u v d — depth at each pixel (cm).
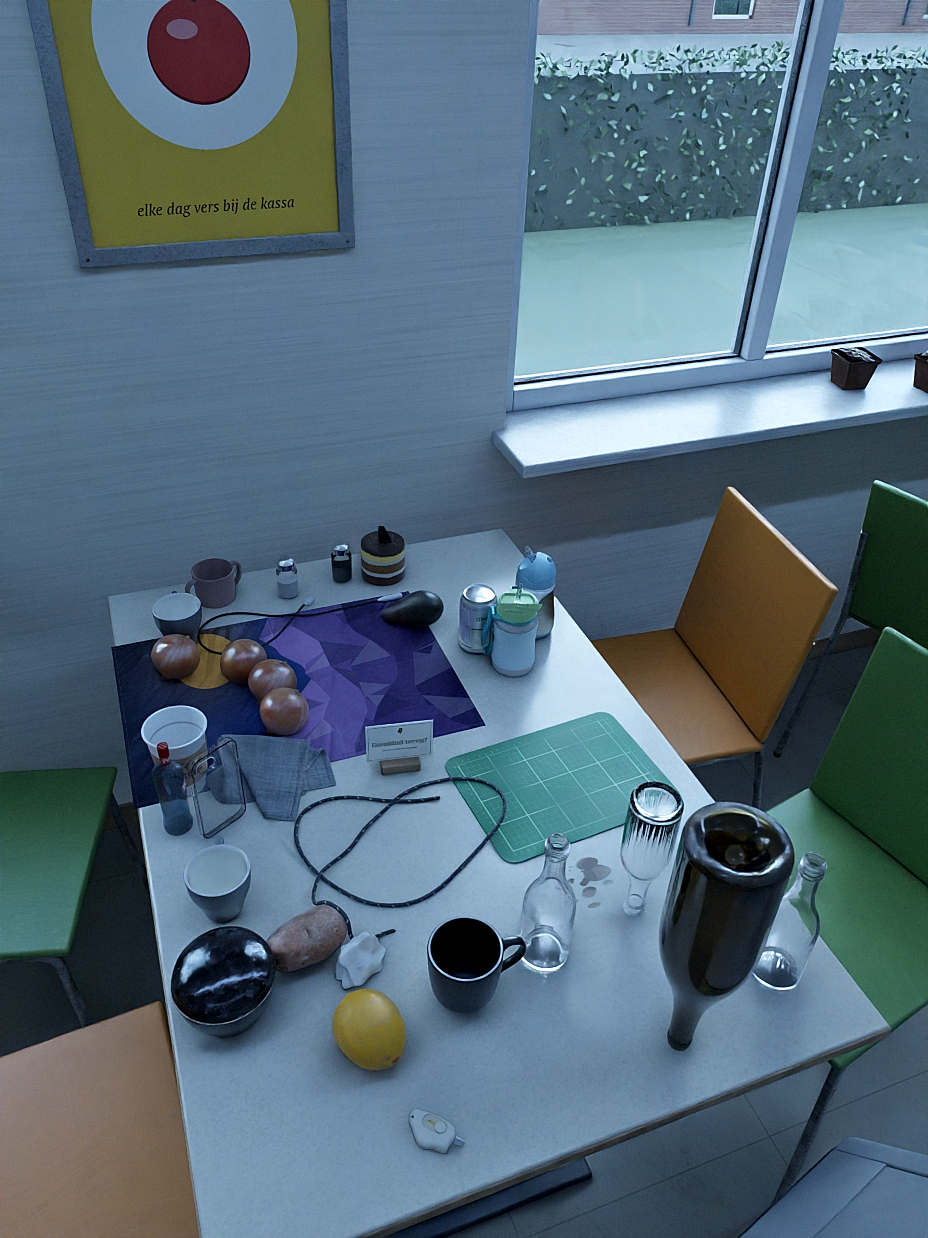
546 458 195.0
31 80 141.6
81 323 163.3
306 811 138.3
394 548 181.9
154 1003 144.1
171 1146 127.7
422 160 167.9
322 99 155.9
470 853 133.4
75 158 147.9
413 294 181.2
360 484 200.6
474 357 193.2
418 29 156.0
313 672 163.5
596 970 119.3
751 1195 168.2
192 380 175.6
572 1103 105.9
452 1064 109.1
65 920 155.2
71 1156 126.3
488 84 164.6
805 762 254.9
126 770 221.9
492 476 211.4
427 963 119.4
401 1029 106.8
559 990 116.9
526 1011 114.6
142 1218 120.6
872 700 168.1
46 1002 193.5
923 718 160.6
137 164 151.9
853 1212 99.3
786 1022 114.4
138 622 173.5
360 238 171.7
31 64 140.6
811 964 120.9
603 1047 111.2
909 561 209.6
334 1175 99.2
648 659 213.9
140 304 164.9
